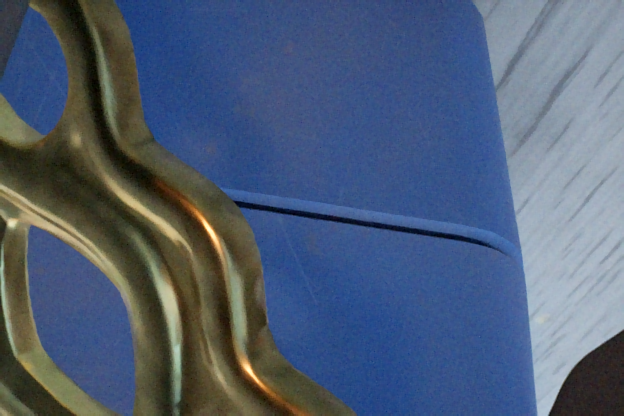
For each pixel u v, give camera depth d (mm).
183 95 190
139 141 59
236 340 57
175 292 59
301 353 172
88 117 59
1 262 64
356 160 192
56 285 168
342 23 207
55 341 163
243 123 190
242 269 57
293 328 174
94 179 60
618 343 76
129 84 59
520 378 181
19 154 61
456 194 193
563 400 77
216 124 189
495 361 180
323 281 179
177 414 60
